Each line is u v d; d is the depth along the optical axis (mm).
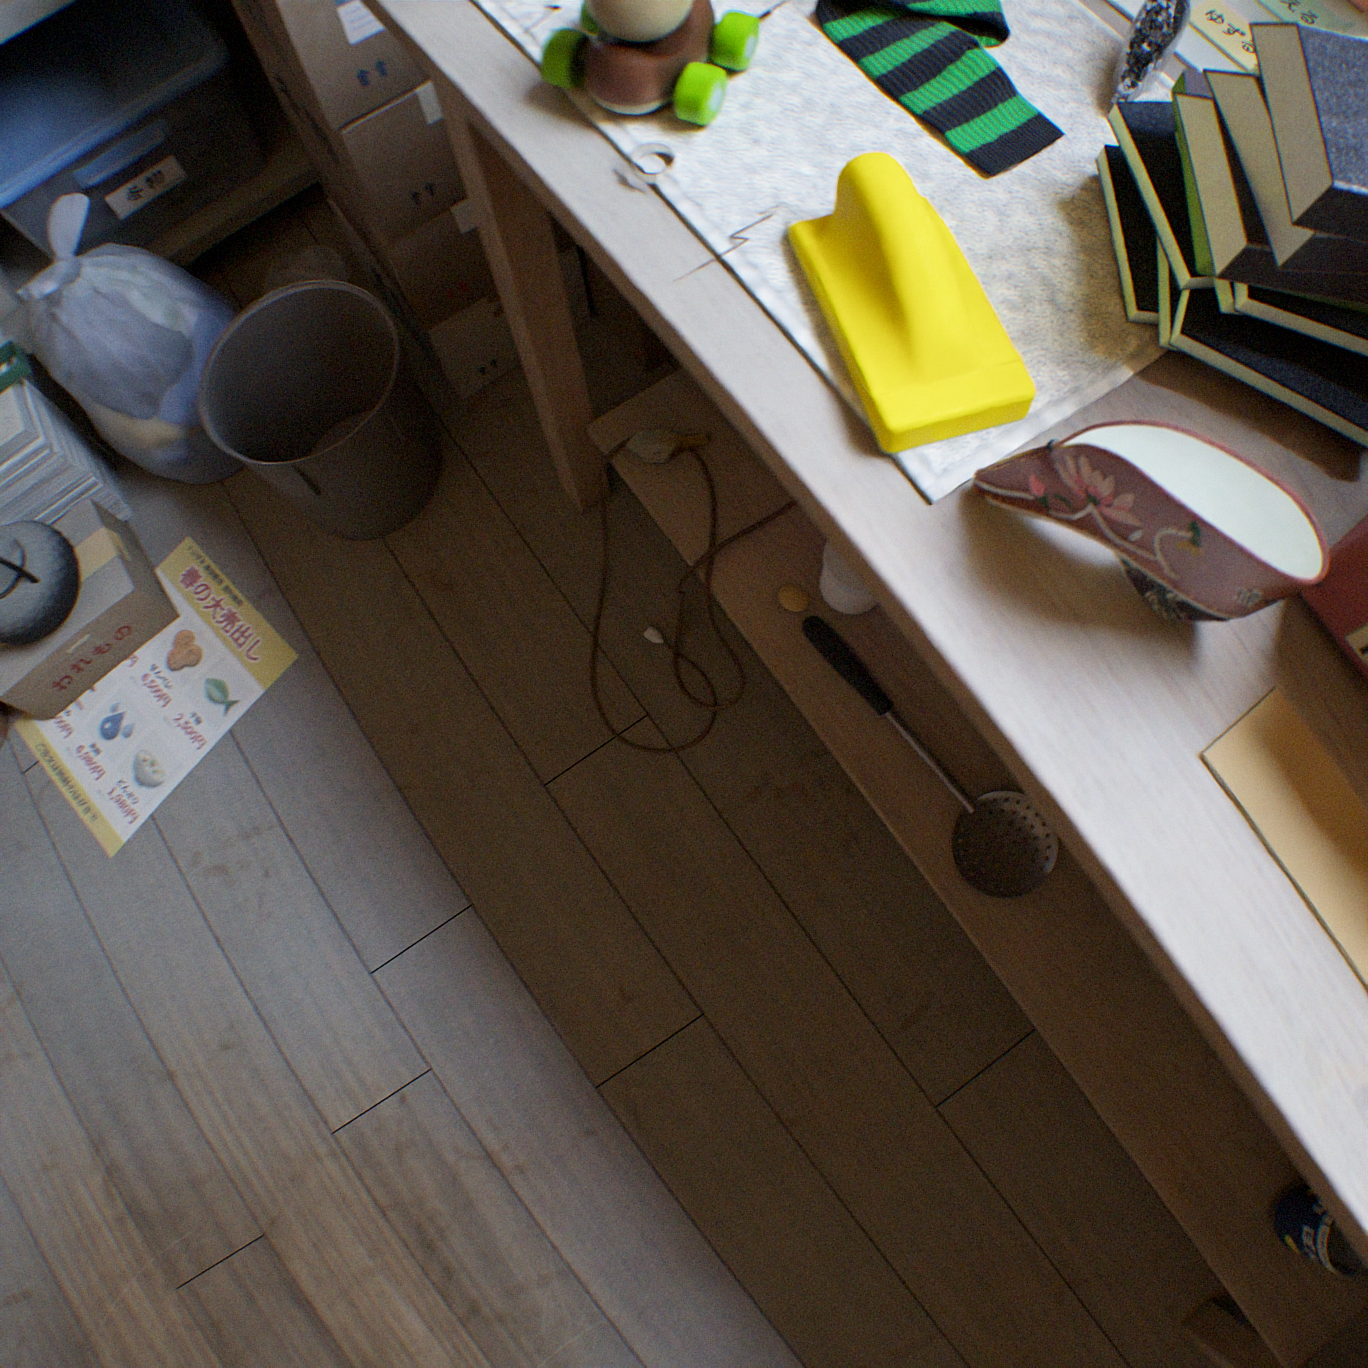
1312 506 401
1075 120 453
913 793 951
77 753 1173
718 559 1014
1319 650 384
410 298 1052
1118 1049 884
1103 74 462
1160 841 365
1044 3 477
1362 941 350
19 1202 1025
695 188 440
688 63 434
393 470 1112
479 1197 1038
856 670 967
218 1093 1066
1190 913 358
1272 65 286
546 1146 1053
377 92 783
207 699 1188
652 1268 1016
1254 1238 830
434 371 1303
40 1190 1030
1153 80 443
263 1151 1049
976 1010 1086
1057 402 409
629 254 435
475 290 1111
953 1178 1037
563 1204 1036
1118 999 896
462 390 1265
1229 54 466
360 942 1113
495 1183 1042
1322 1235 739
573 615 1211
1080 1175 1033
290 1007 1093
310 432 1250
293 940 1113
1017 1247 1014
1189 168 350
